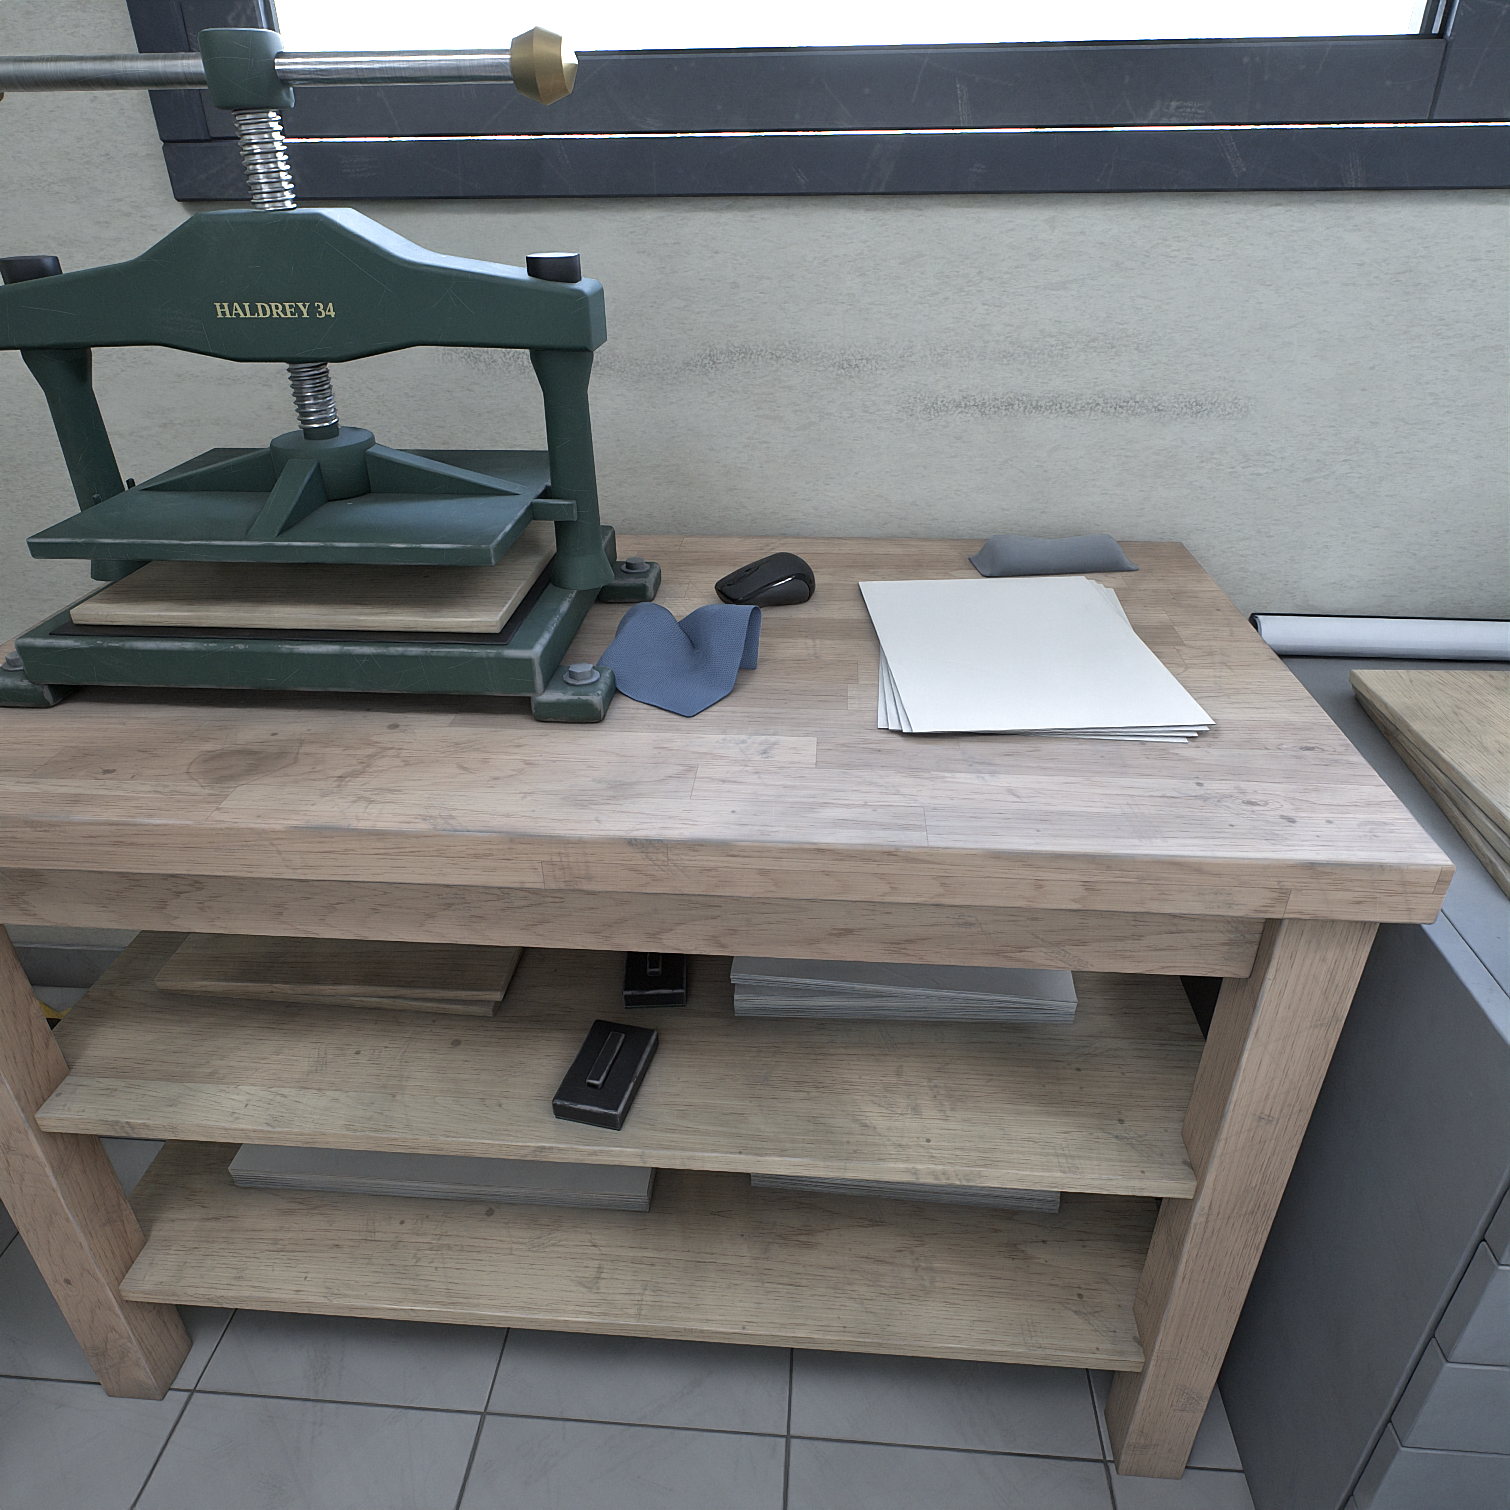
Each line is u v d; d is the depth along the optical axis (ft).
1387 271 3.334
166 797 2.342
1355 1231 2.682
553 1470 3.352
